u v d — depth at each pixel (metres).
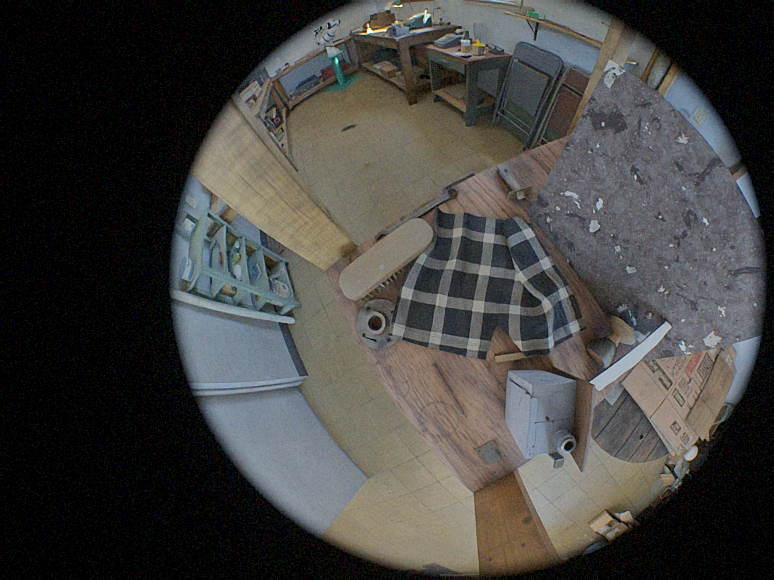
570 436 0.183
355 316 0.374
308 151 1.756
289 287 1.265
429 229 0.371
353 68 2.204
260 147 0.136
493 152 1.679
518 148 1.703
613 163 0.220
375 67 1.971
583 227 0.327
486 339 0.364
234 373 0.575
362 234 1.460
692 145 0.115
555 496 0.955
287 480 0.483
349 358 1.229
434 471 1.036
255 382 0.699
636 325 0.314
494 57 1.141
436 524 0.885
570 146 0.260
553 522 0.866
